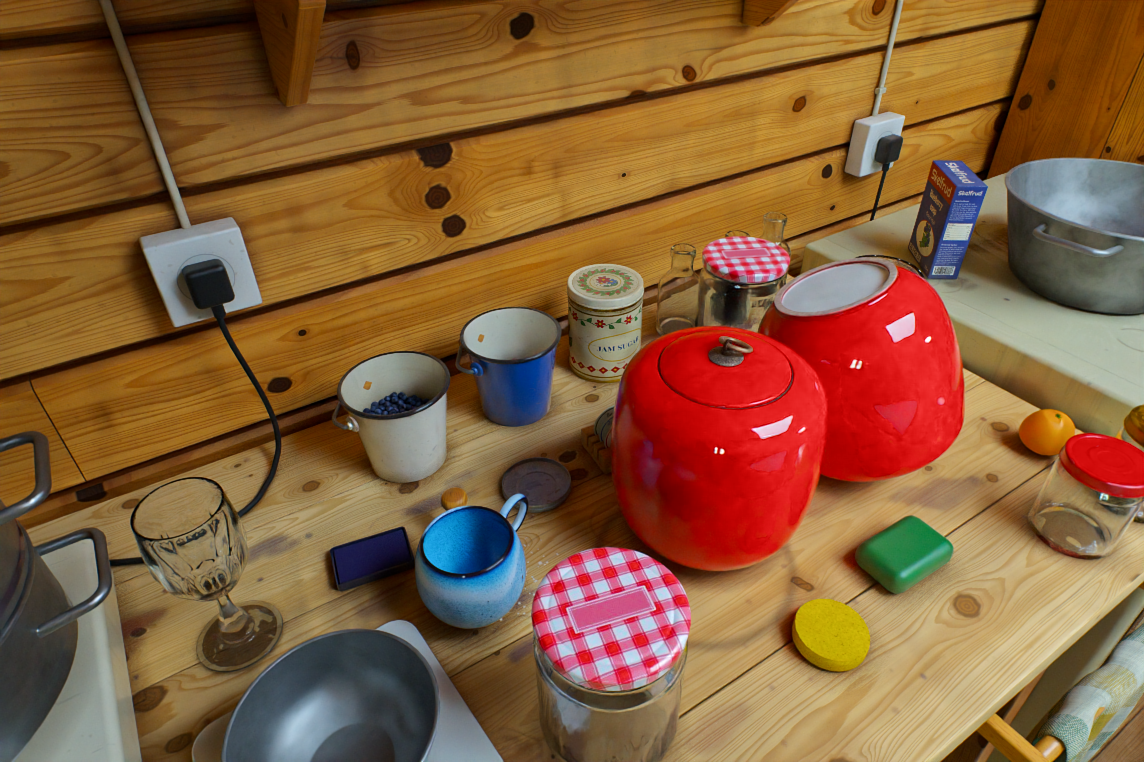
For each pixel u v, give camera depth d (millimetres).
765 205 1125
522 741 551
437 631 629
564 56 813
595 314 856
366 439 741
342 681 547
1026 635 618
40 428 708
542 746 548
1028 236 937
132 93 614
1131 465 645
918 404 657
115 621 603
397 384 807
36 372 697
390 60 714
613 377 910
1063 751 667
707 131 985
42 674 475
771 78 1004
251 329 774
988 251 1079
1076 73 1224
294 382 834
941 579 665
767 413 564
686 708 570
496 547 665
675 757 540
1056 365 847
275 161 703
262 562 693
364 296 828
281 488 772
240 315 778
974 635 619
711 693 581
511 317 867
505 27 760
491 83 783
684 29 882
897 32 1092
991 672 591
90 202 636
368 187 766
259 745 502
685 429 563
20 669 457
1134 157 1194
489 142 816
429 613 644
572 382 916
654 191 987
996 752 1124
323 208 751
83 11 570
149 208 668
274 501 757
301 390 844
